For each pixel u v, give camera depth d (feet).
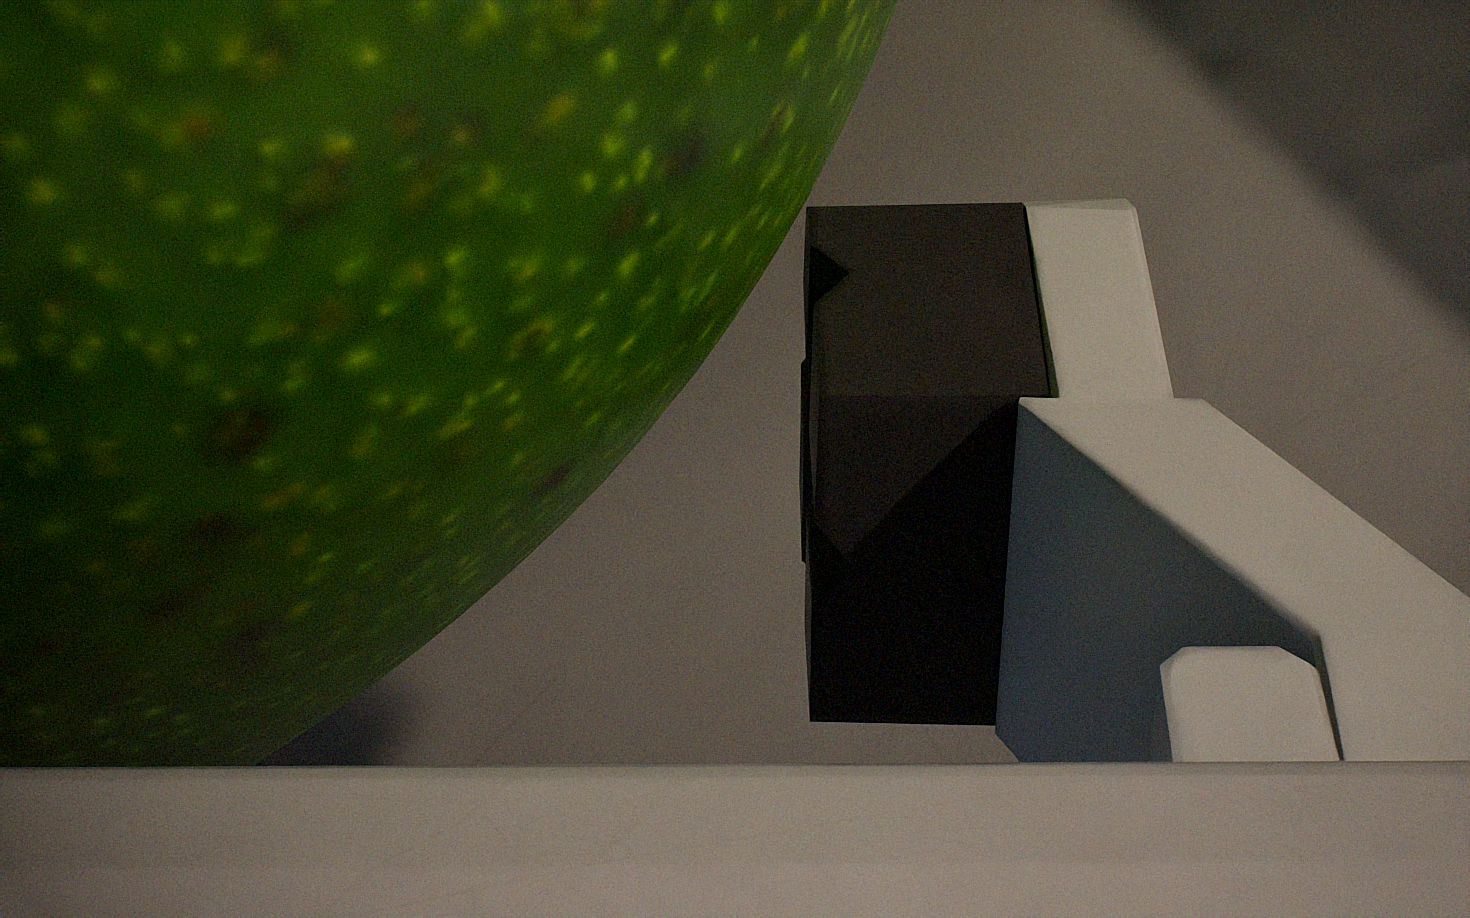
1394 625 0.416
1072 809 0.353
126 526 0.414
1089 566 0.455
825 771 0.359
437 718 0.642
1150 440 0.451
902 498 0.469
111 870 0.339
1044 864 0.344
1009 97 0.581
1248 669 0.408
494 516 0.452
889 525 0.472
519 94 0.399
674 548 0.620
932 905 0.338
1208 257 0.580
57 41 0.377
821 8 0.437
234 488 0.415
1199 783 0.358
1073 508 0.454
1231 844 0.348
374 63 0.388
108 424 0.402
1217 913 0.339
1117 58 0.574
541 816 0.349
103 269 0.389
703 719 0.628
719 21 0.417
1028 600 0.472
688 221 0.433
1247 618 0.425
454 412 0.424
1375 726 0.401
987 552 0.475
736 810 0.351
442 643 0.637
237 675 0.451
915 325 0.473
